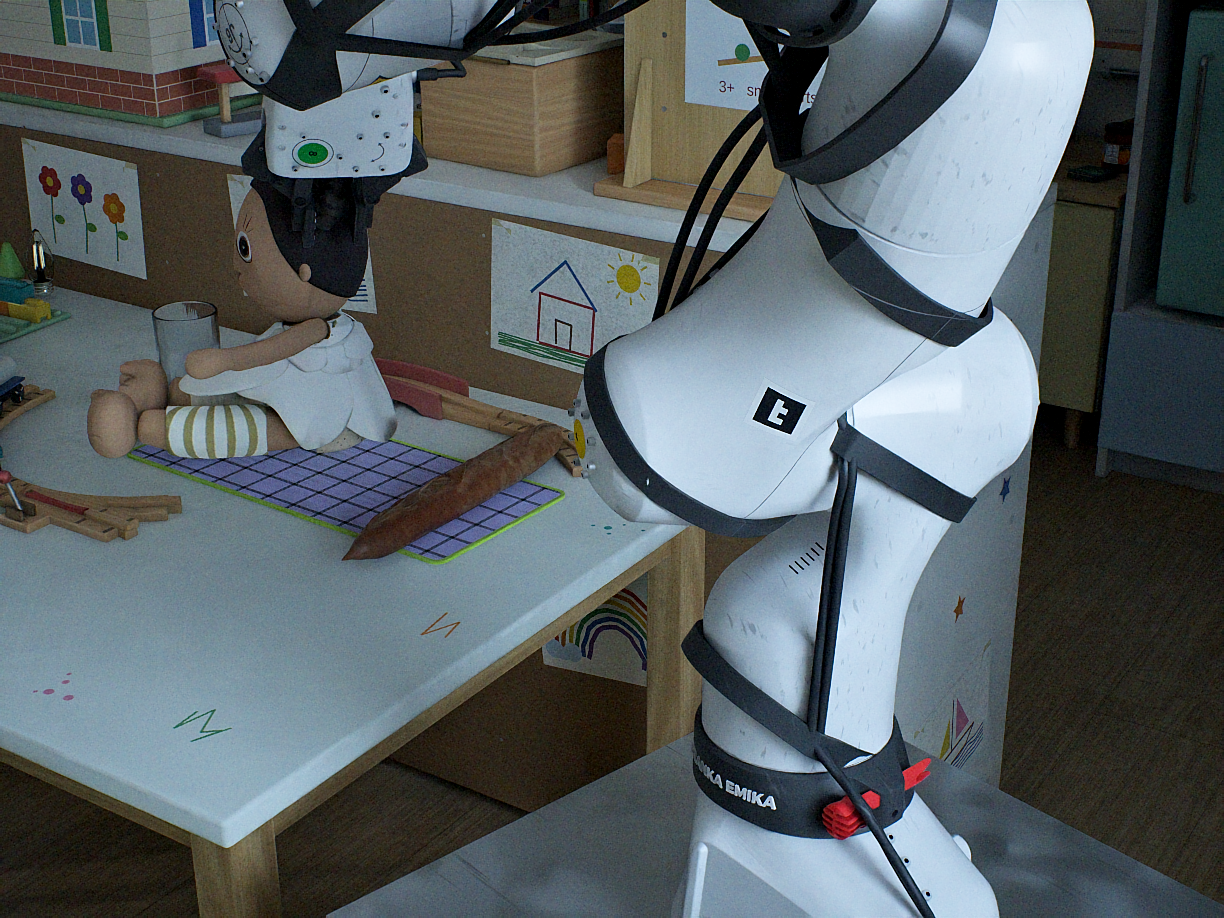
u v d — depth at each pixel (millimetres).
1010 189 733
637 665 1977
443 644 1418
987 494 1916
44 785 2265
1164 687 2481
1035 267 1890
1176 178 2901
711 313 863
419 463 1748
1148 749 2335
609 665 2000
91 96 2197
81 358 2039
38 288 2228
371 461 1753
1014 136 709
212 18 2184
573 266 1839
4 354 2053
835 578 913
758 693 955
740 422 858
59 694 1349
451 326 1961
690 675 1830
